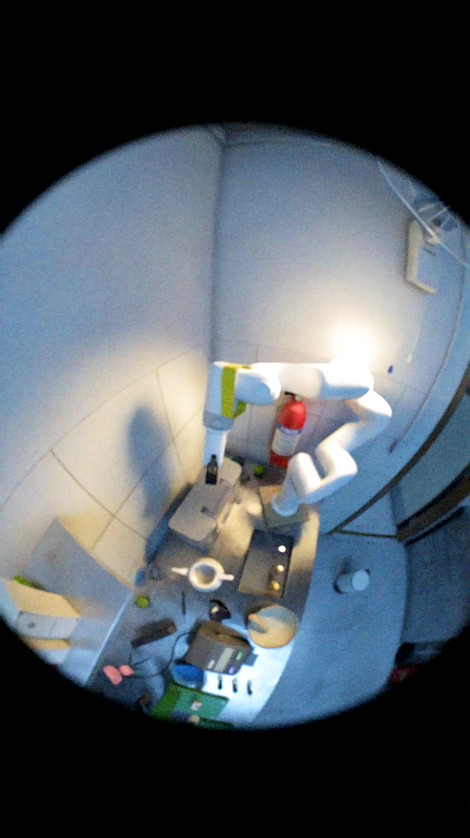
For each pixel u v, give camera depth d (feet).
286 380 1.413
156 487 1.678
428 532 3.085
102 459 0.964
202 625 1.143
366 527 4.538
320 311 1.501
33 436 0.477
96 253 0.435
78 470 0.778
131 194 0.289
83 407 0.761
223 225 1.125
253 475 2.872
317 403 2.179
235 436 3.055
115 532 1.122
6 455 0.325
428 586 1.622
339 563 3.751
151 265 0.816
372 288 1.122
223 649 0.759
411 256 0.616
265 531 2.063
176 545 1.913
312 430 2.461
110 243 0.463
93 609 0.313
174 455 1.923
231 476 1.977
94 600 0.350
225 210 0.982
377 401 1.270
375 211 0.488
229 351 2.137
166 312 1.171
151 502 1.625
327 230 0.896
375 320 1.315
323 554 4.043
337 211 0.689
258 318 1.769
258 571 1.714
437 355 1.137
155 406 1.417
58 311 0.433
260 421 2.677
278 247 1.190
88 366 0.725
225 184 0.705
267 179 0.589
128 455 1.213
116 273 0.625
